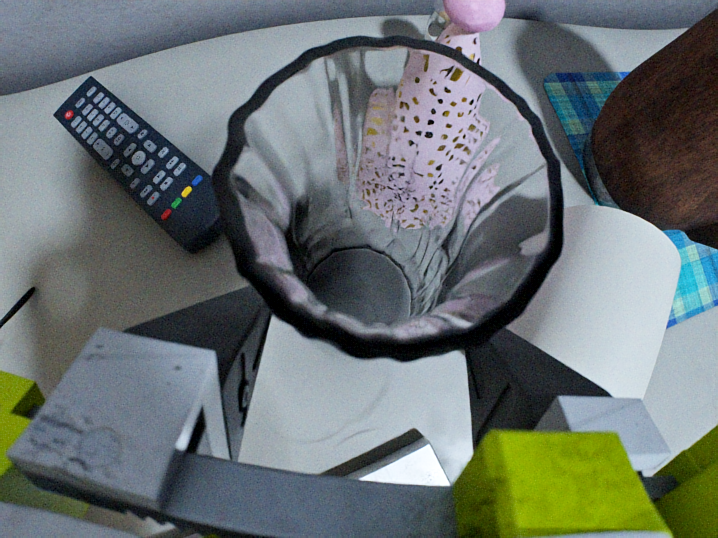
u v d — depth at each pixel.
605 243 0.187
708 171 0.178
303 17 0.325
